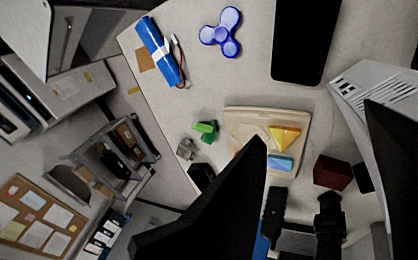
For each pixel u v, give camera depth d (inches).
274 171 13.59
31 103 20.70
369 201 12.69
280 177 14.07
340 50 4.93
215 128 11.96
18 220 28.51
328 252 9.48
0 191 23.38
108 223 62.04
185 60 7.85
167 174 92.77
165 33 6.36
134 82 41.87
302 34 4.39
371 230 15.16
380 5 2.82
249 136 11.62
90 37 13.53
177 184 99.76
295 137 9.68
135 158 68.64
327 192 14.00
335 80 5.92
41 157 34.06
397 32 3.22
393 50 3.80
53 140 36.92
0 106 15.79
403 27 2.98
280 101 8.75
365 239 18.69
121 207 73.22
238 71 7.84
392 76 2.82
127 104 51.73
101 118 54.22
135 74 9.28
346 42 4.52
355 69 4.80
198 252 2.12
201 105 10.83
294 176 13.14
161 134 63.00
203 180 17.72
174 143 15.69
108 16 11.08
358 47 4.45
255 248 21.37
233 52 6.57
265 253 20.42
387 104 2.68
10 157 24.97
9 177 25.45
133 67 8.73
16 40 7.00
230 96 9.56
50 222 39.31
